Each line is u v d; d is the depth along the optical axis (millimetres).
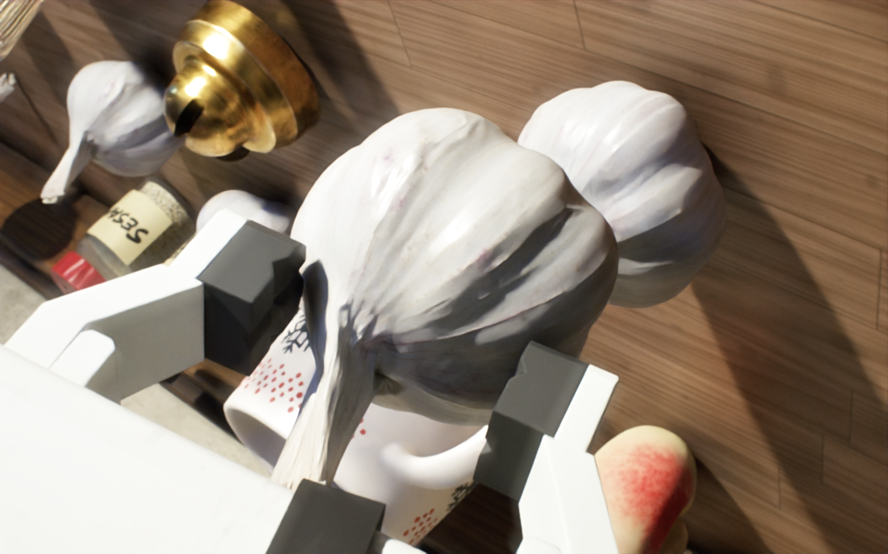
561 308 176
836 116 247
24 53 629
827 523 387
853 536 380
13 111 740
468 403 187
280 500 139
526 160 182
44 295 725
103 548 130
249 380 422
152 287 170
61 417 142
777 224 290
